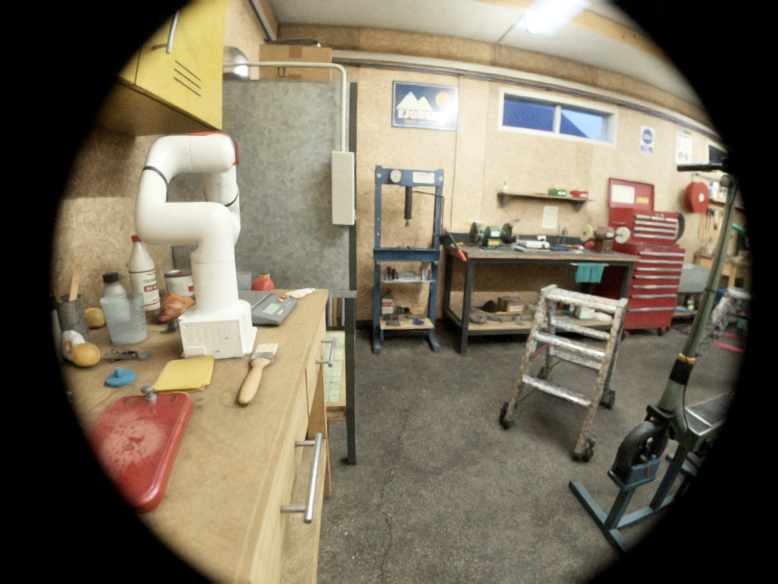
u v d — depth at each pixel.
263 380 0.488
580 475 1.337
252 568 0.245
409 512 1.170
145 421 0.341
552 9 1.686
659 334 3.038
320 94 1.023
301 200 1.100
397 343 2.765
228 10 1.332
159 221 0.489
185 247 1.077
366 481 1.318
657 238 2.867
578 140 2.902
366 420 1.734
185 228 0.510
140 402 0.376
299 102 1.019
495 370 2.342
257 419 0.394
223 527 0.241
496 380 2.200
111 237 0.754
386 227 2.851
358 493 1.252
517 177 2.912
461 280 3.084
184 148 0.584
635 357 2.562
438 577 0.911
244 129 1.014
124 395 0.408
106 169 0.709
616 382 2.160
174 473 0.290
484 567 0.942
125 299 0.679
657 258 2.762
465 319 2.519
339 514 1.146
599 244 2.676
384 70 2.521
